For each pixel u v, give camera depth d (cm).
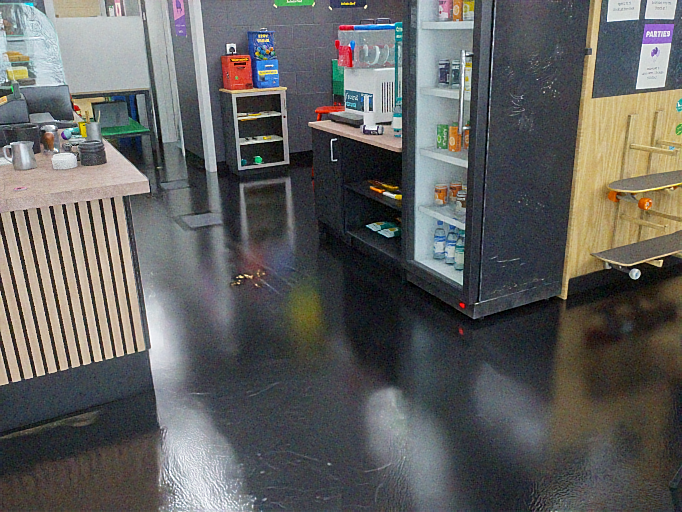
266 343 289.4
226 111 601.2
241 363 272.9
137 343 244.7
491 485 197.5
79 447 221.2
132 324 242.8
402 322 305.6
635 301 320.5
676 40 312.2
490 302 301.7
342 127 389.8
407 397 244.8
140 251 413.2
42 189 199.3
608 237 332.9
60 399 238.0
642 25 298.3
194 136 664.5
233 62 581.5
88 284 229.3
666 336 285.0
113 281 234.5
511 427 225.1
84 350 235.8
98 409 243.0
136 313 241.0
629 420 227.0
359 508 189.7
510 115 273.7
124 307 238.1
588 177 312.4
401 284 349.5
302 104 657.9
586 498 191.0
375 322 306.4
